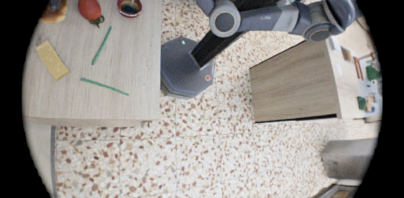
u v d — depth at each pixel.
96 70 0.396
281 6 0.440
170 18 1.586
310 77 1.244
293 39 2.571
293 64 1.393
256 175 1.674
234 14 0.417
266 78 1.678
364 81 1.459
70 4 0.389
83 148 1.054
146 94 0.443
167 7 1.597
